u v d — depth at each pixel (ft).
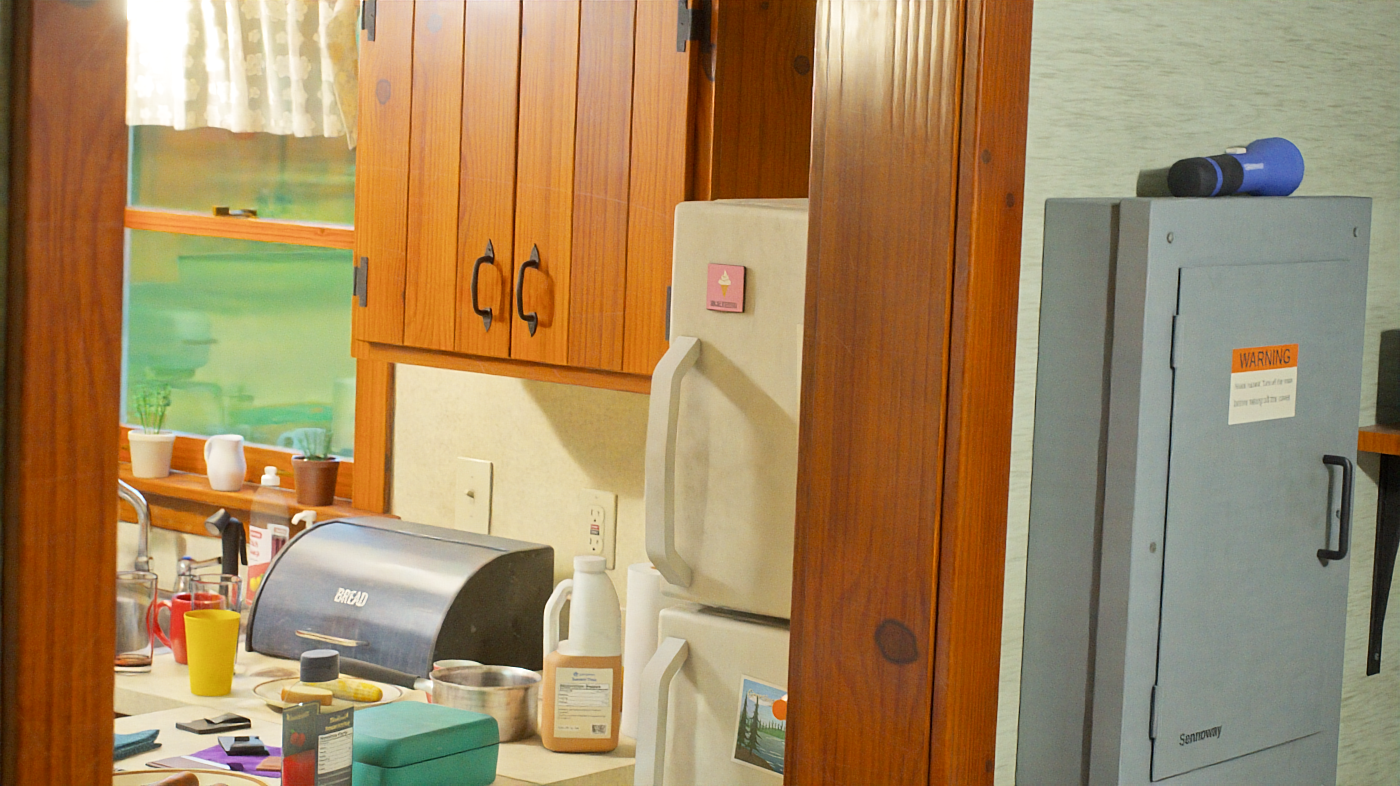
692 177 13.481
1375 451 9.384
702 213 11.595
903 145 7.772
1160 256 7.866
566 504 15.393
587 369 13.930
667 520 11.585
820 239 7.949
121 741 13.009
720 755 11.682
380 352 14.727
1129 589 7.912
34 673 5.503
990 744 7.960
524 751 13.383
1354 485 8.824
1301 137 9.066
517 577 14.969
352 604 14.973
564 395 15.362
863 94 7.840
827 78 7.928
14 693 5.486
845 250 7.901
